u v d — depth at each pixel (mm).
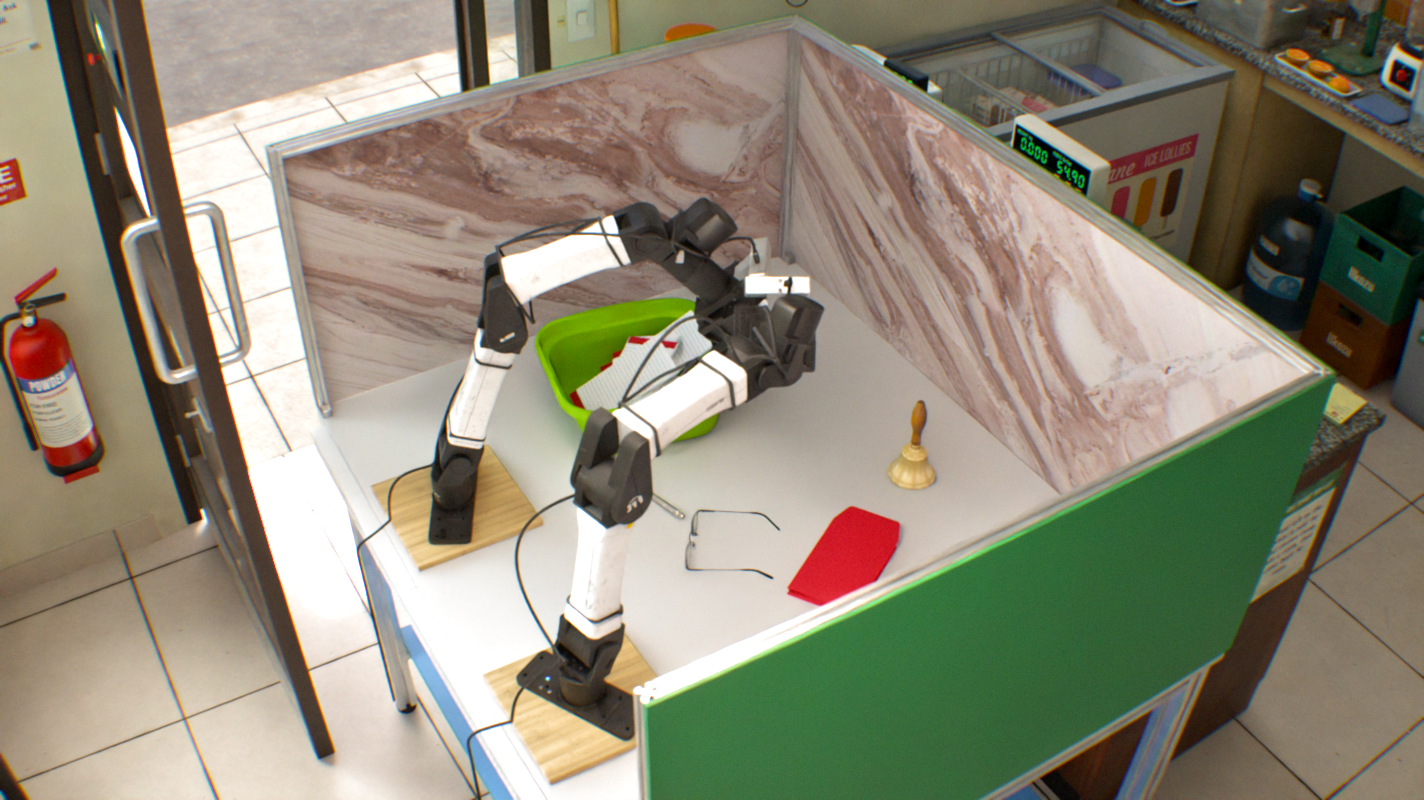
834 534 2200
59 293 2862
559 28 3207
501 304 1966
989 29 3875
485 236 2442
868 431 2424
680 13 3369
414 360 2516
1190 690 2074
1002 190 2171
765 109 2613
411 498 2253
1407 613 3219
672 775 1355
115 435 3152
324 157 2176
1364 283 3799
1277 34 3775
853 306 2698
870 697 1474
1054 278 2130
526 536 2209
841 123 2515
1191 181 3932
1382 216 3970
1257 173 4064
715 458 2364
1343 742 2906
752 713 1364
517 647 2024
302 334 2341
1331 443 2342
